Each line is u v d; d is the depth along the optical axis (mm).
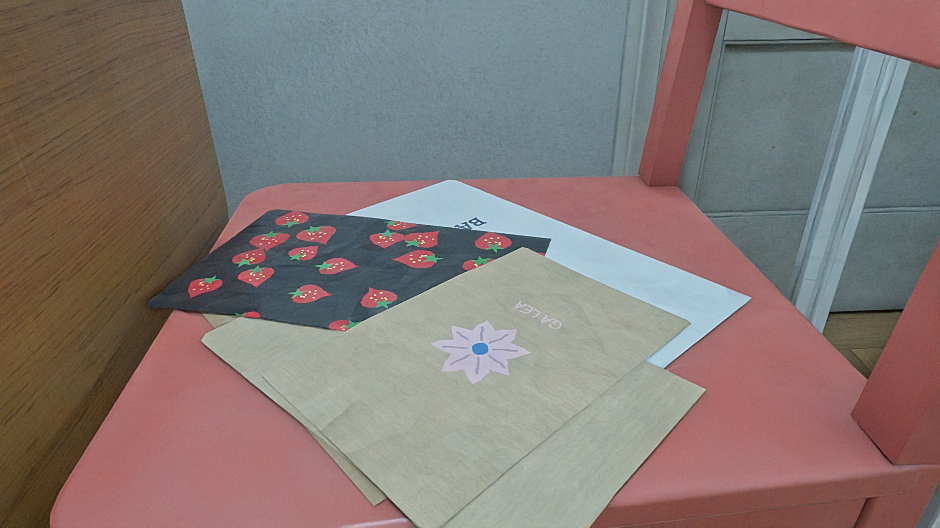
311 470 294
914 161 1068
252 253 480
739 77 982
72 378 386
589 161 914
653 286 436
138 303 470
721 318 400
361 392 336
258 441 311
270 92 843
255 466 297
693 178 1053
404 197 578
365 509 274
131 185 465
